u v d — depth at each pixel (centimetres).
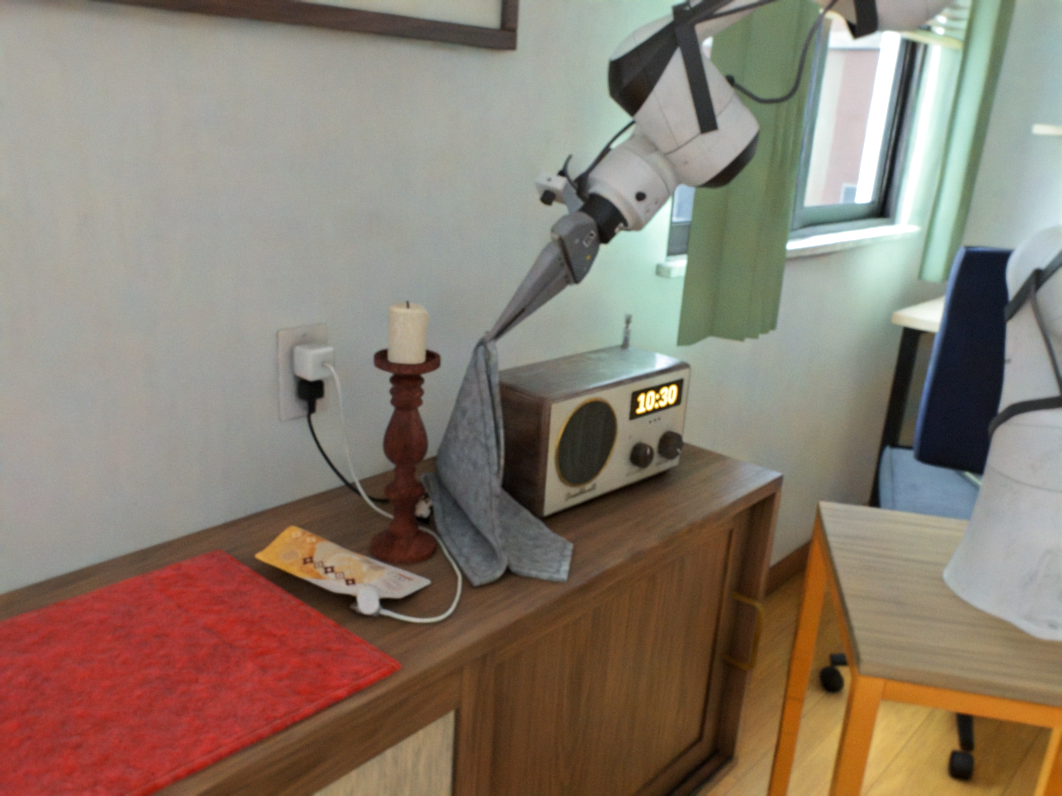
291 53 101.4
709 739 147.5
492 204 131.0
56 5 82.8
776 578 247.1
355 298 116.8
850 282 236.3
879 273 249.8
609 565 104.3
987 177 283.2
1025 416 90.4
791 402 227.7
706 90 91.3
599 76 141.4
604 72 142.0
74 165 87.4
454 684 88.9
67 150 86.6
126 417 97.8
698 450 141.8
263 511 111.8
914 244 264.4
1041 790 124.5
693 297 153.4
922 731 195.0
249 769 70.6
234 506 111.0
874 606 94.4
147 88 90.7
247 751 71.6
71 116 86.1
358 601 90.0
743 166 96.9
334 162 109.2
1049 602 92.1
